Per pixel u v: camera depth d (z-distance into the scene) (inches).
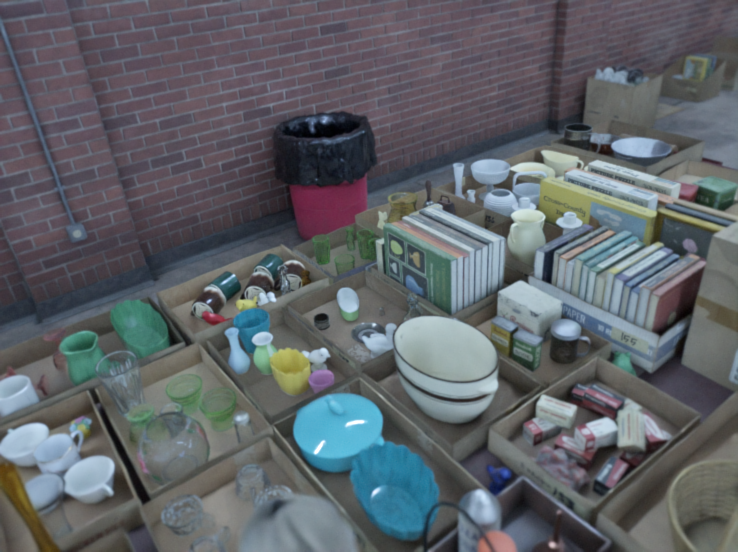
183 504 46.04
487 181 88.84
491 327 58.98
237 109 140.78
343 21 148.92
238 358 58.69
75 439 53.52
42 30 108.45
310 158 134.73
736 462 40.50
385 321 65.98
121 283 135.42
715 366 53.79
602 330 58.89
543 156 98.43
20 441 51.91
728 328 51.45
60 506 47.21
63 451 51.18
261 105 144.07
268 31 138.12
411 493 45.29
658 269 57.00
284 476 48.11
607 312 57.57
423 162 182.95
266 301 67.82
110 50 119.86
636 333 55.64
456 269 60.31
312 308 68.82
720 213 59.71
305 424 48.06
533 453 48.55
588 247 61.56
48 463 47.79
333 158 134.59
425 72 170.49
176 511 45.86
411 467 45.08
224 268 73.82
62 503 47.45
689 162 94.28
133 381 57.92
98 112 119.37
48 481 46.88
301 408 51.35
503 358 55.87
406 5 158.28
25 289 127.52
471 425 51.71
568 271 60.29
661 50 238.73
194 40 128.93
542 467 45.05
